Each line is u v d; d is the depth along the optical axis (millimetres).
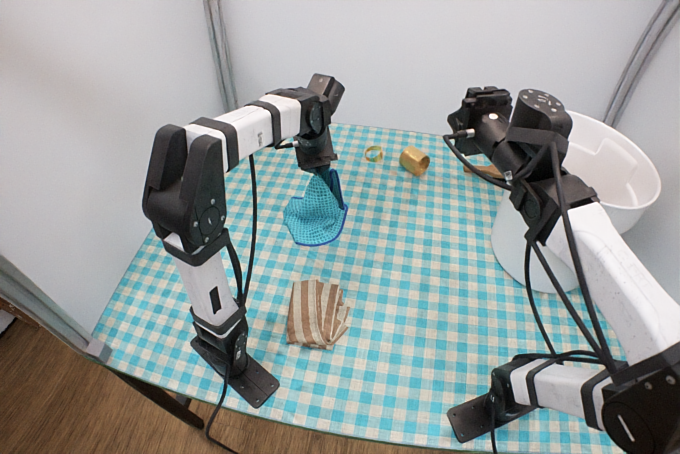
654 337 258
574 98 968
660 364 237
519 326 730
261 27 1000
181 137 402
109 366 657
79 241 650
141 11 691
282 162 1082
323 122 595
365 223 922
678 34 710
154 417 1216
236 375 646
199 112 1053
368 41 988
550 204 361
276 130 503
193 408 1255
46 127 526
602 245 321
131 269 823
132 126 765
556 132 342
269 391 637
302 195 988
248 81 1151
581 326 324
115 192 747
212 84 1093
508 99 472
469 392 642
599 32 806
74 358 1345
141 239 871
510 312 753
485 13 855
